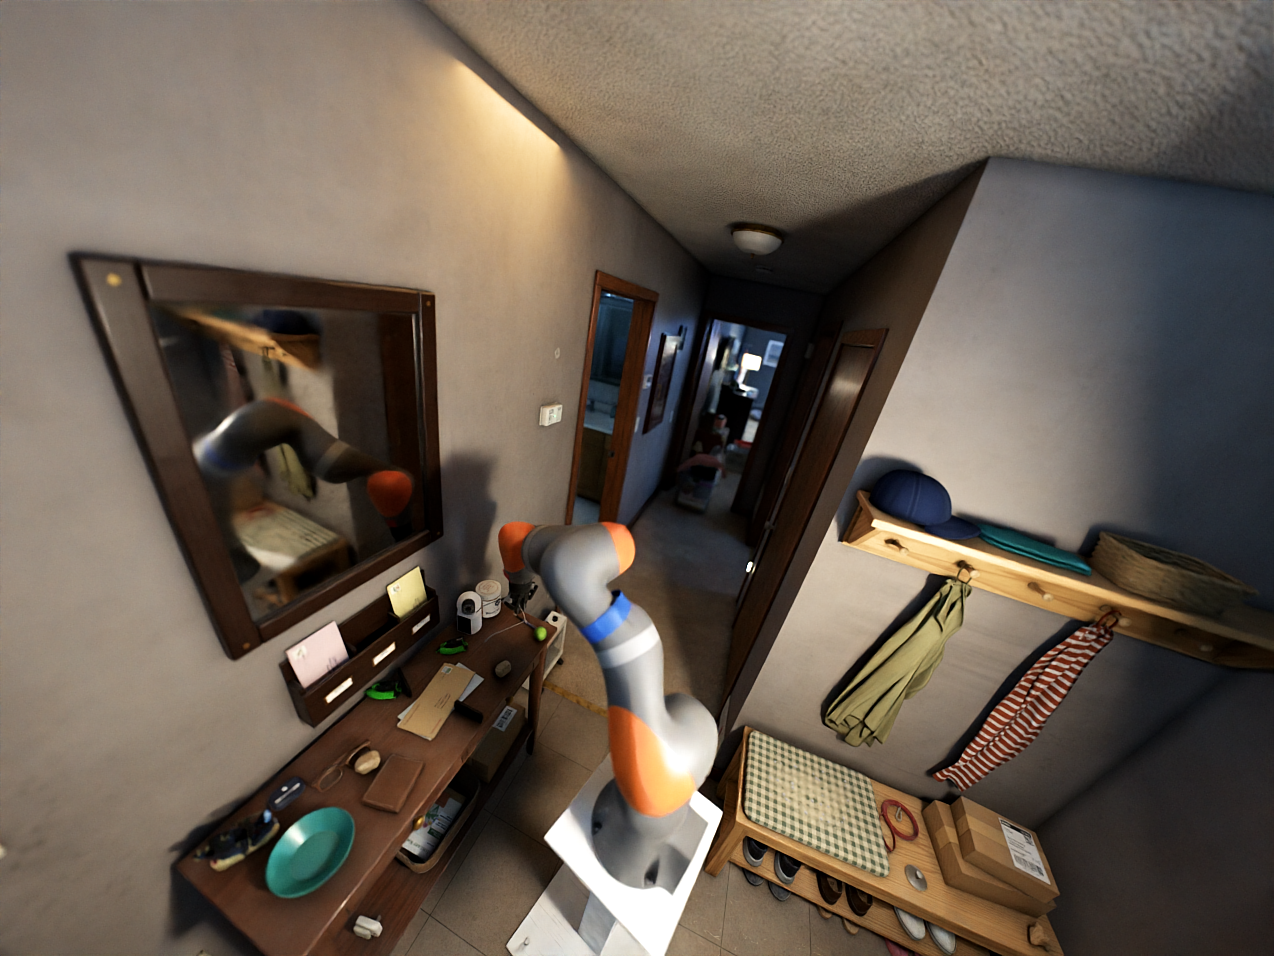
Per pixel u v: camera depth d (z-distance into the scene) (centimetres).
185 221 47.9
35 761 47.7
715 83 74.4
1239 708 88.0
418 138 73.4
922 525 93.3
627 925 72.4
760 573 228.2
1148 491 86.0
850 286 221.3
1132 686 101.3
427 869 113.2
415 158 74.2
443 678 113.2
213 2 43.6
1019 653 109.3
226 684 69.5
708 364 445.3
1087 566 83.3
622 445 278.9
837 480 124.0
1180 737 97.6
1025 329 84.5
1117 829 104.2
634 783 63.4
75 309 41.6
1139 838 98.5
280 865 69.3
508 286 112.1
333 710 89.3
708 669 233.9
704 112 86.1
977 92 60.3
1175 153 61.4
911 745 133.1
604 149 119.5
